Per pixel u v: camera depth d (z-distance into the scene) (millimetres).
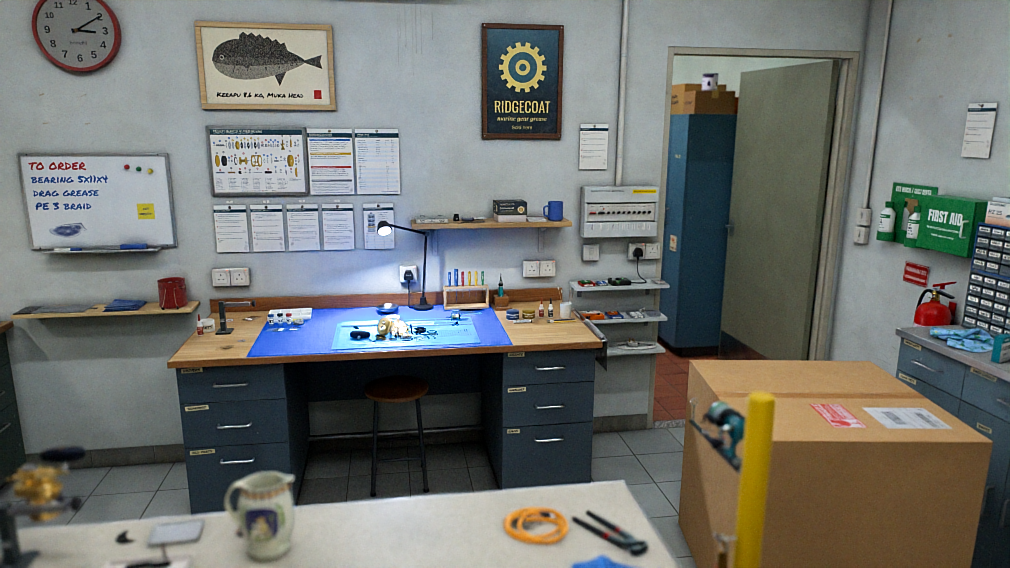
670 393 4622
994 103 2968
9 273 3311
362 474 3535
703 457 2729
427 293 3651
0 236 3269
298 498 3286
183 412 2871
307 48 3294
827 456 2214
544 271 3716
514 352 3054
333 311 3526
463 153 3539
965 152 3124
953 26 3182
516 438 3149
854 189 3891
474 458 3711
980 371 2575
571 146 3623
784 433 2254
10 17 3076
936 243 3176
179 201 3365
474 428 3742
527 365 3078
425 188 3547
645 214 3692
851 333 3956
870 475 2229
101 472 3538
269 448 2967
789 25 3671
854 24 3730
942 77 3254
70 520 3115
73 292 3378
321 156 3417
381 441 3812
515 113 3524
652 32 3560
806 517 2263
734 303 5044
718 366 2871
